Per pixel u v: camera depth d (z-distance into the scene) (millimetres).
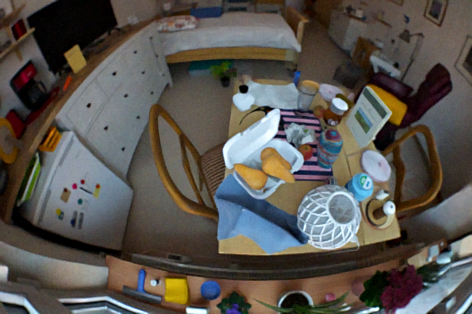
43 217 466
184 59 2016
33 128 519
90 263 515
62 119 653
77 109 761
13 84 372
